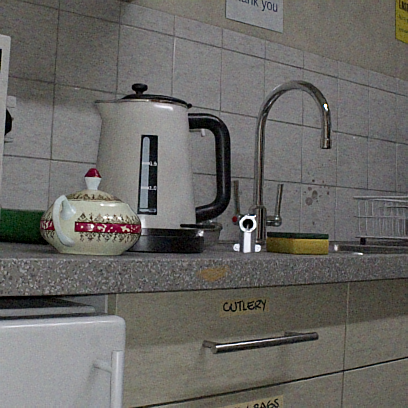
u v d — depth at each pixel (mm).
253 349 1018
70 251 888
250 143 1862
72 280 787
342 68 2125
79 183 1531
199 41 1764
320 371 1113
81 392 790
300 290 1087
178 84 1716
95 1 1573
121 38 1615
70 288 785
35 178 1464
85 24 1555
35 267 759
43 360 761
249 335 1014
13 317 773
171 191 1046
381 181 2231
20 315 818
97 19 1576
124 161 1046
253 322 1020
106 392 811
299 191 1978
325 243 1143
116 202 899
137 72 1640
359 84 2180
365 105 2192
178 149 1066
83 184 1537
